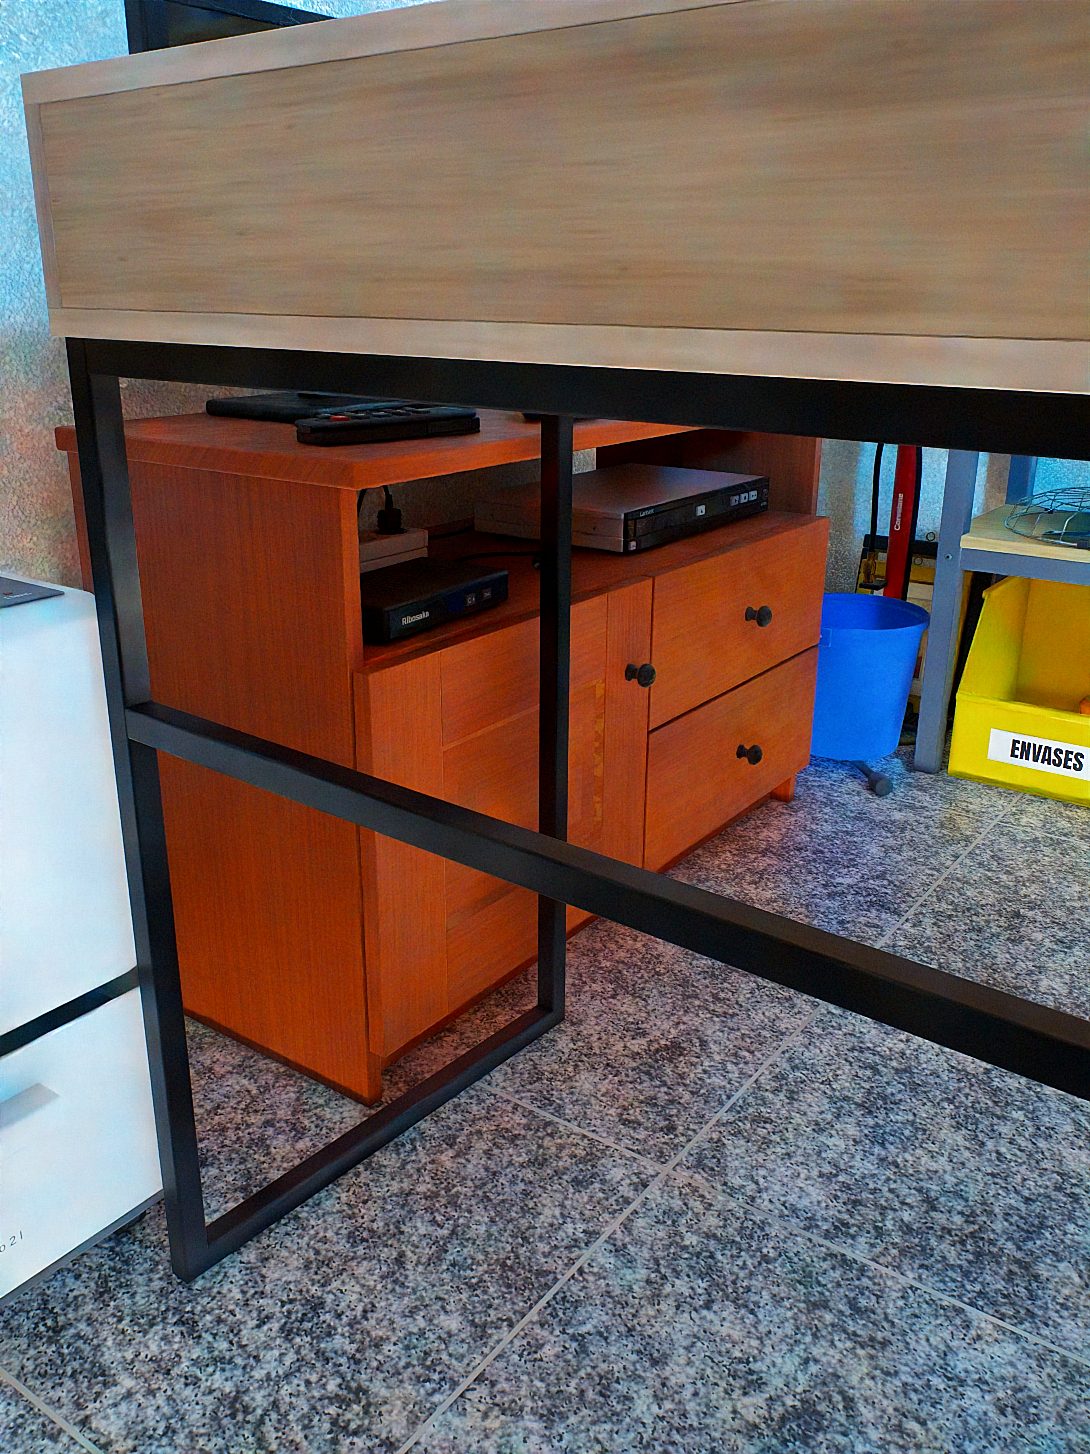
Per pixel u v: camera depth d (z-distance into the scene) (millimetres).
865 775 1935
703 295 462
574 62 471
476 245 522
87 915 880
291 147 574
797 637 1708
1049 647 2140
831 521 2350
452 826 636
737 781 1642
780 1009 1330
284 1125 1143
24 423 1212
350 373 600
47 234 712
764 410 468
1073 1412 857
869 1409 858
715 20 432
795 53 418
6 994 839
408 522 1692
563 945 1274
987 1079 1215
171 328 663
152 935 862
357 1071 1162
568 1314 935
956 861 1674
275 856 1148
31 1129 848
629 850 1437
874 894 1582
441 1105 1168
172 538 1114
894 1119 1156
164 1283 962
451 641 1111
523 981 1380
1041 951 1449
